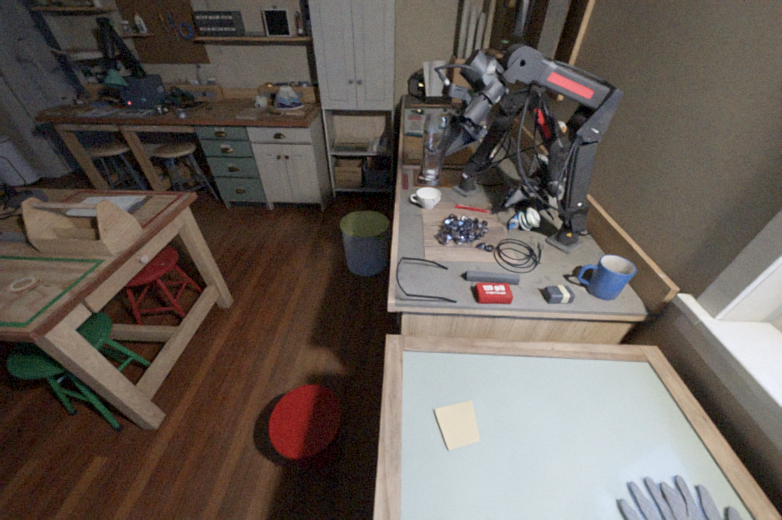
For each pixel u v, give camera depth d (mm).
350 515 1184
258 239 2582
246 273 2254
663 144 807
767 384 538
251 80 2773
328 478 1276
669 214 781
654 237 825
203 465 1312
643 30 889
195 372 1645
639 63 900
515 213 1174
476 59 678
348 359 1706
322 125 2789
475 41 2503
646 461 576
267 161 2623
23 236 1223
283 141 2497
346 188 3088
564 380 701
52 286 1036
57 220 1214
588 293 847
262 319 1923
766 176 576
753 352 588
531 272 914
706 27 702
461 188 1293
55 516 1180
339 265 2325
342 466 1310
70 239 1125
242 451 1353
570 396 672
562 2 1235
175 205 1458
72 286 1036
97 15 2523
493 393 677
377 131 2981
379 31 2224
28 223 1120
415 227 1099
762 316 635
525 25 1625
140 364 1681
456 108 2380
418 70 2655
